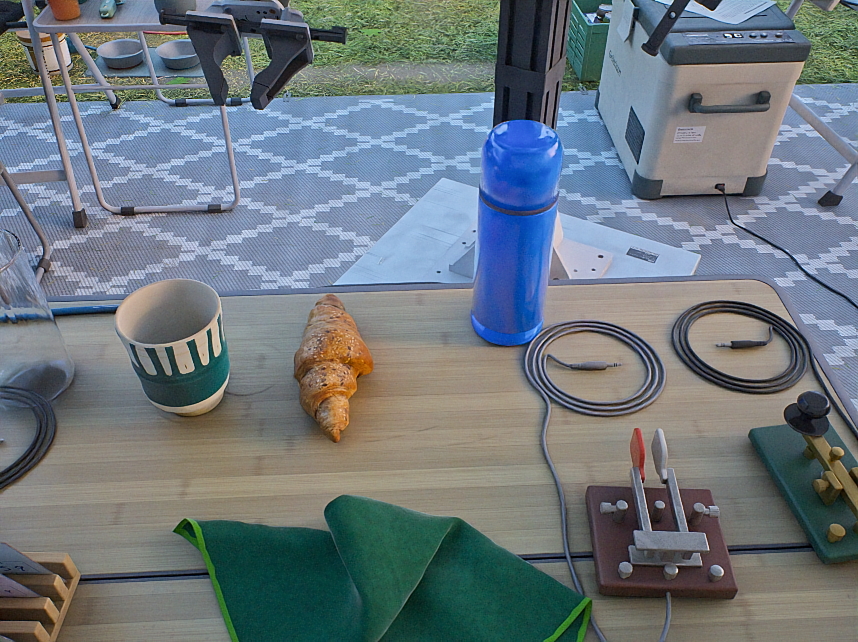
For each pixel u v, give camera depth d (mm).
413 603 516
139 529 566
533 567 533
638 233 1996
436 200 1267
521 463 609
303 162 2260
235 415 646
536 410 650
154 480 598
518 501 583
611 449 619
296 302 752
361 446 622
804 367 682
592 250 1150
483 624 505
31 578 505
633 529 546
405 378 677
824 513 559
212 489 591
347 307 747
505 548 554
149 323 629
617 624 512
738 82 1883
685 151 2011
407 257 1155
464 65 2752
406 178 2194
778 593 528
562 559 548
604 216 2054
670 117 1942
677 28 1892
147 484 595
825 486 553
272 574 535
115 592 530
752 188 2093
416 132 2389
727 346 702
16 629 480
